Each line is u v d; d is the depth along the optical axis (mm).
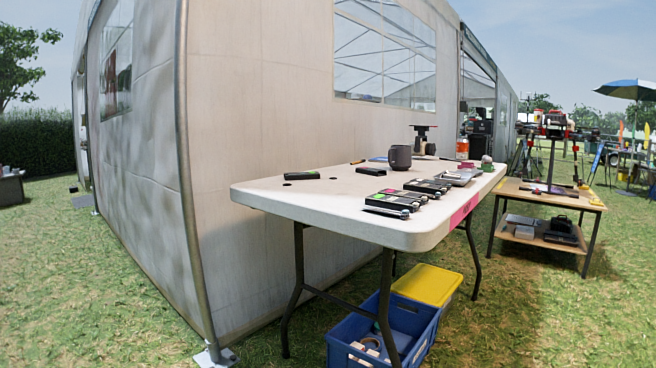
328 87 1371
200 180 944
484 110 5860
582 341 972
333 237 1570
